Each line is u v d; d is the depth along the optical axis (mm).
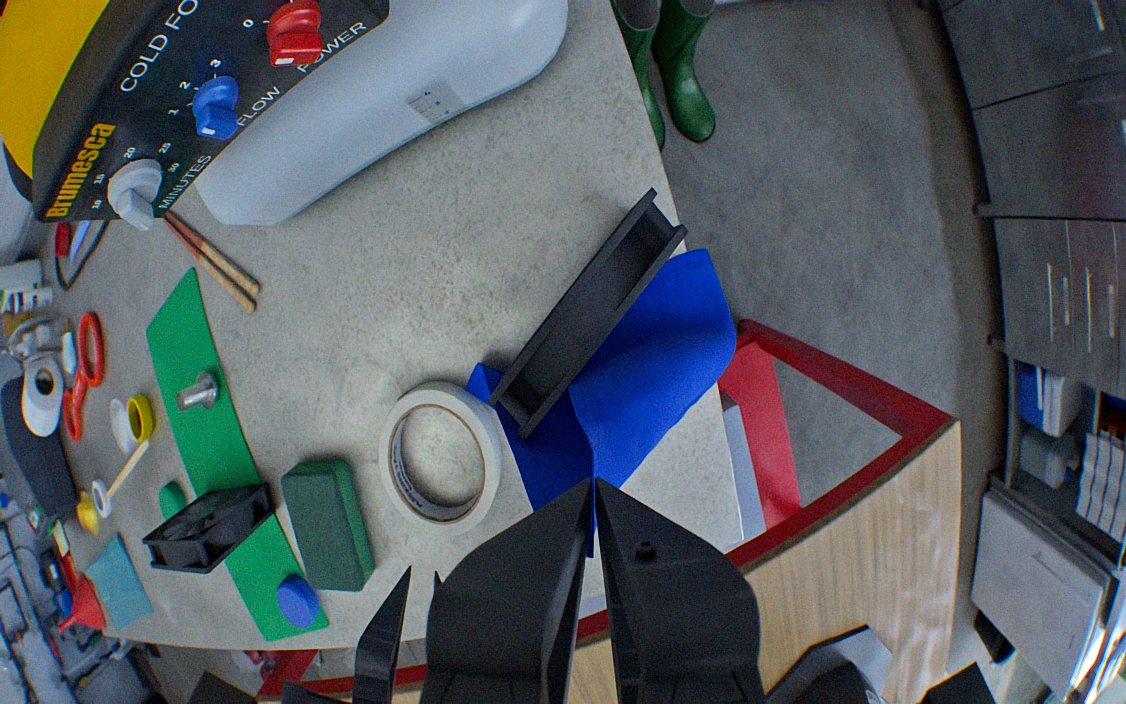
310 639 407
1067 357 695
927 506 386
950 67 1020
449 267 343
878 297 1171
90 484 419
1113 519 448
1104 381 527
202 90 113
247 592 403
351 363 357
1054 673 622
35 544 1116
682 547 87
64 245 344
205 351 362
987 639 1193
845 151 1115
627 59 314
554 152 327
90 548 446
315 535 349
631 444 178
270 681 530
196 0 78
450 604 69
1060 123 534
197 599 420
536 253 338
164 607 434
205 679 54
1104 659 390
